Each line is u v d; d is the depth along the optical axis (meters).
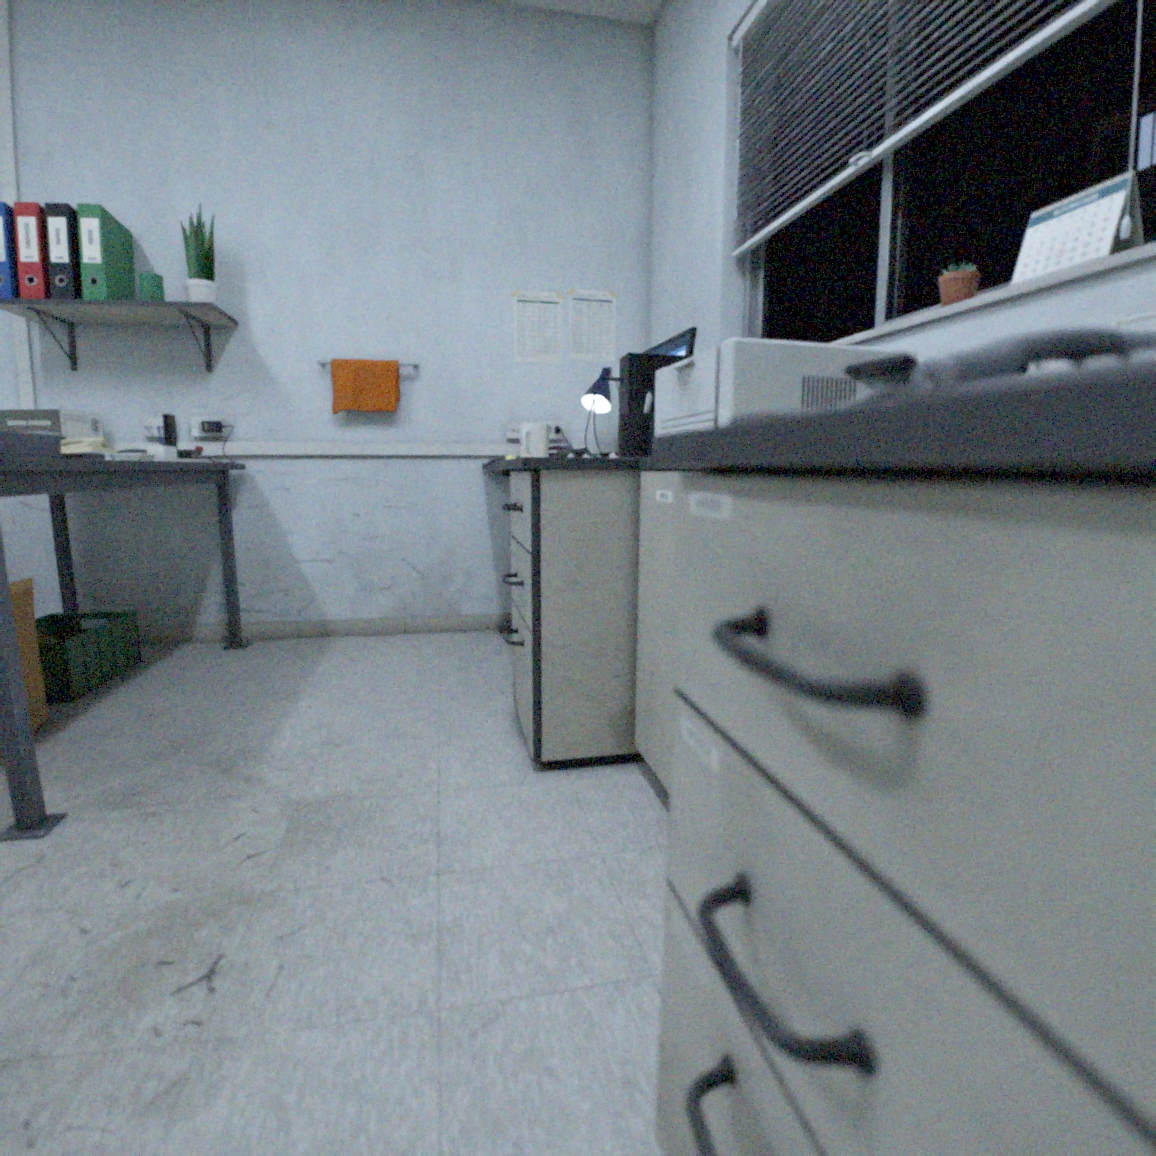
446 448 2.646
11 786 1.163
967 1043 0.227
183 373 2.404
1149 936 0.164
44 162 2.180
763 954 0.388
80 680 1.909
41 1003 0.790
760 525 0.380
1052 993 0.193
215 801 1.328
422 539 2.707
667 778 1.269
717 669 0.447
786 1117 0.360
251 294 2.409
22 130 2.146
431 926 0.970
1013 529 0.207
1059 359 0.424
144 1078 0.696
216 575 2.553
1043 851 0.198
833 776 0.313
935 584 0.243
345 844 1.185
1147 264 0.779
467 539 2.747
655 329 2.678
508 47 2.449
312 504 2.588
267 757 1.542
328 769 1.486
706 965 0.478
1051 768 0.195
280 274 2.419
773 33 1.714
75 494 2.391
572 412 2.752
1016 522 0.206
